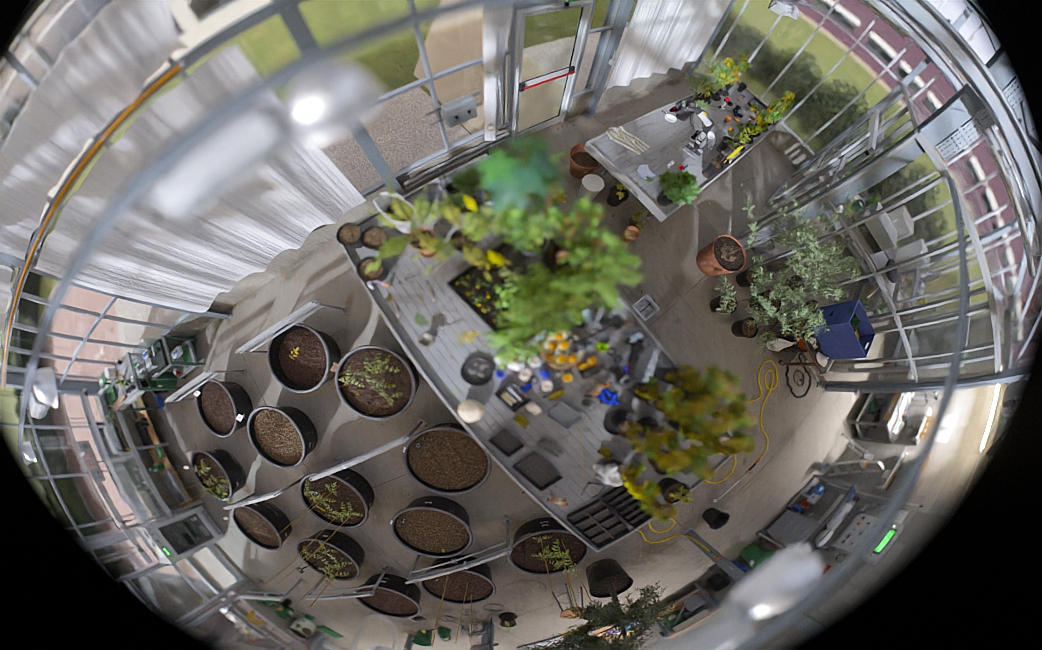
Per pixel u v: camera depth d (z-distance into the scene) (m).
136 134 0.831
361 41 0.597
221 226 1.906
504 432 1.960
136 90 0.680
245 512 1.639
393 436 2.534
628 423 1.731
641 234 3.386
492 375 2.106
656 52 3.183
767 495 1.971
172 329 2.381
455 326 2.278
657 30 2.812
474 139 3.328
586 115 4.088
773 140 4.064
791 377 2.630
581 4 2.080
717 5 2.730
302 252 3.144
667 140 3.014
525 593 1.640
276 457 2.081
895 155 1.028
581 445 1.910
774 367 2.708
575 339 2.206
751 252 3.298
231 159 0.583
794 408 2.454
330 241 3.333
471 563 1.551
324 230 3.088
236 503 1.556
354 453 2.427
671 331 2.953
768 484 2.048
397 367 2.471
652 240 3.358
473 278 2.353
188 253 1.802
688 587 1.410
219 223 1.870
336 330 2.949
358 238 2.341
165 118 0.963
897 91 1.379
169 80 0.845
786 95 2.423
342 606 1.262
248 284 2.896
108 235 1.026
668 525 2.006
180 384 2.497
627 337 2.237
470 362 2.170
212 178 0.574
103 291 1.203
